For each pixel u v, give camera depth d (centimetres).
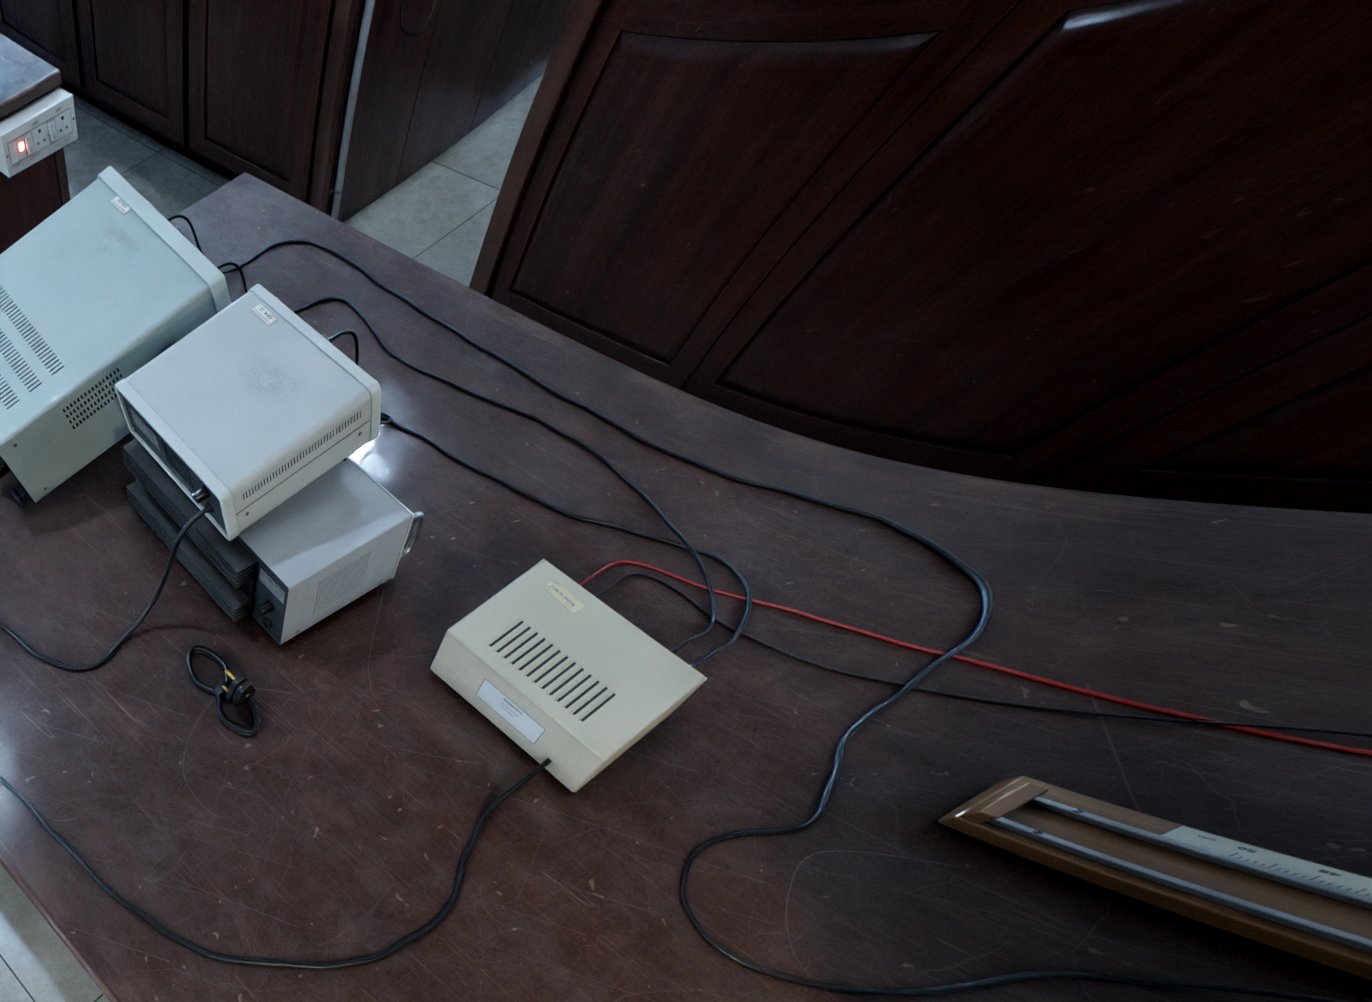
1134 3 175.4
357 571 108.4
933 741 98.9
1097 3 176.1
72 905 99.3
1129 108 178.2
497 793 100.6
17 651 118.0
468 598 114.3
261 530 106.3
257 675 112.0
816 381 210.5
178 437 101.9
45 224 129.5
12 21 357.8
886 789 96.7
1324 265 180.0
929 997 87.2
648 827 96.8
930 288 194.2
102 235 124.2
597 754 91.4
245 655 113.7
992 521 111.5
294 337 103.0
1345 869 92.4
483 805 100.1
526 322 139.0
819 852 93.9
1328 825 94.0
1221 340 186.4
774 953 89.3
